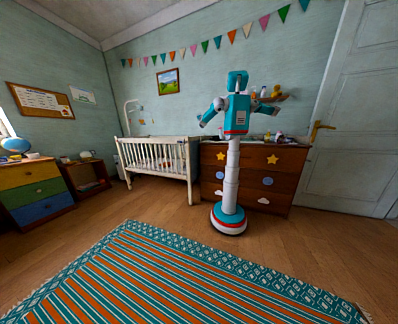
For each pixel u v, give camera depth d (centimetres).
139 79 183.2
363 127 98.4
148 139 134.2
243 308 58.4
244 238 97.5
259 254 84.7
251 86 132.7
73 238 100.4
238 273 73.0
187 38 140.8
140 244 93.0
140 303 60.9
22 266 79.7
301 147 91.9
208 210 133.1
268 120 137.3
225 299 61.7
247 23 117.2
